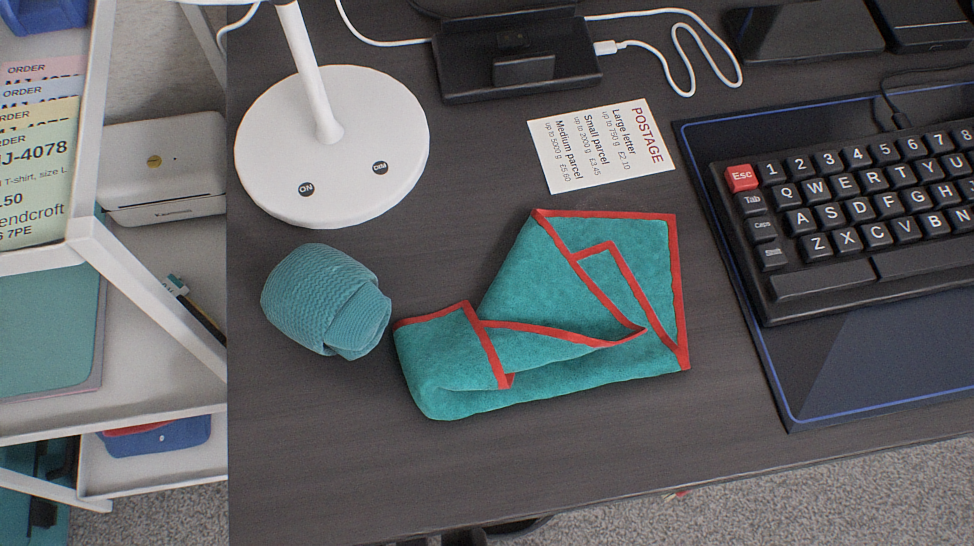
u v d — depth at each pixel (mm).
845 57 609
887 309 502
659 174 558
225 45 840
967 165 523
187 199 842
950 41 603
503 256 526
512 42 593
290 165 545
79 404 785
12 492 1010
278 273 461
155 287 519
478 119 583
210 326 770
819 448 461
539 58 555
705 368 487
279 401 478
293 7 434
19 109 512
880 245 498
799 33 613
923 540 1126
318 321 449
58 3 534
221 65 818
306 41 463
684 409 474
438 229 537
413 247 530
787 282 485
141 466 1088
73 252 449
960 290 508
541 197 549
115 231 884
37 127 502
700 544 1127
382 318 461
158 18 787
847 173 521
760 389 480
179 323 561
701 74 604
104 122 920
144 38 809
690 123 577
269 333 500
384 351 494
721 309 506
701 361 489
